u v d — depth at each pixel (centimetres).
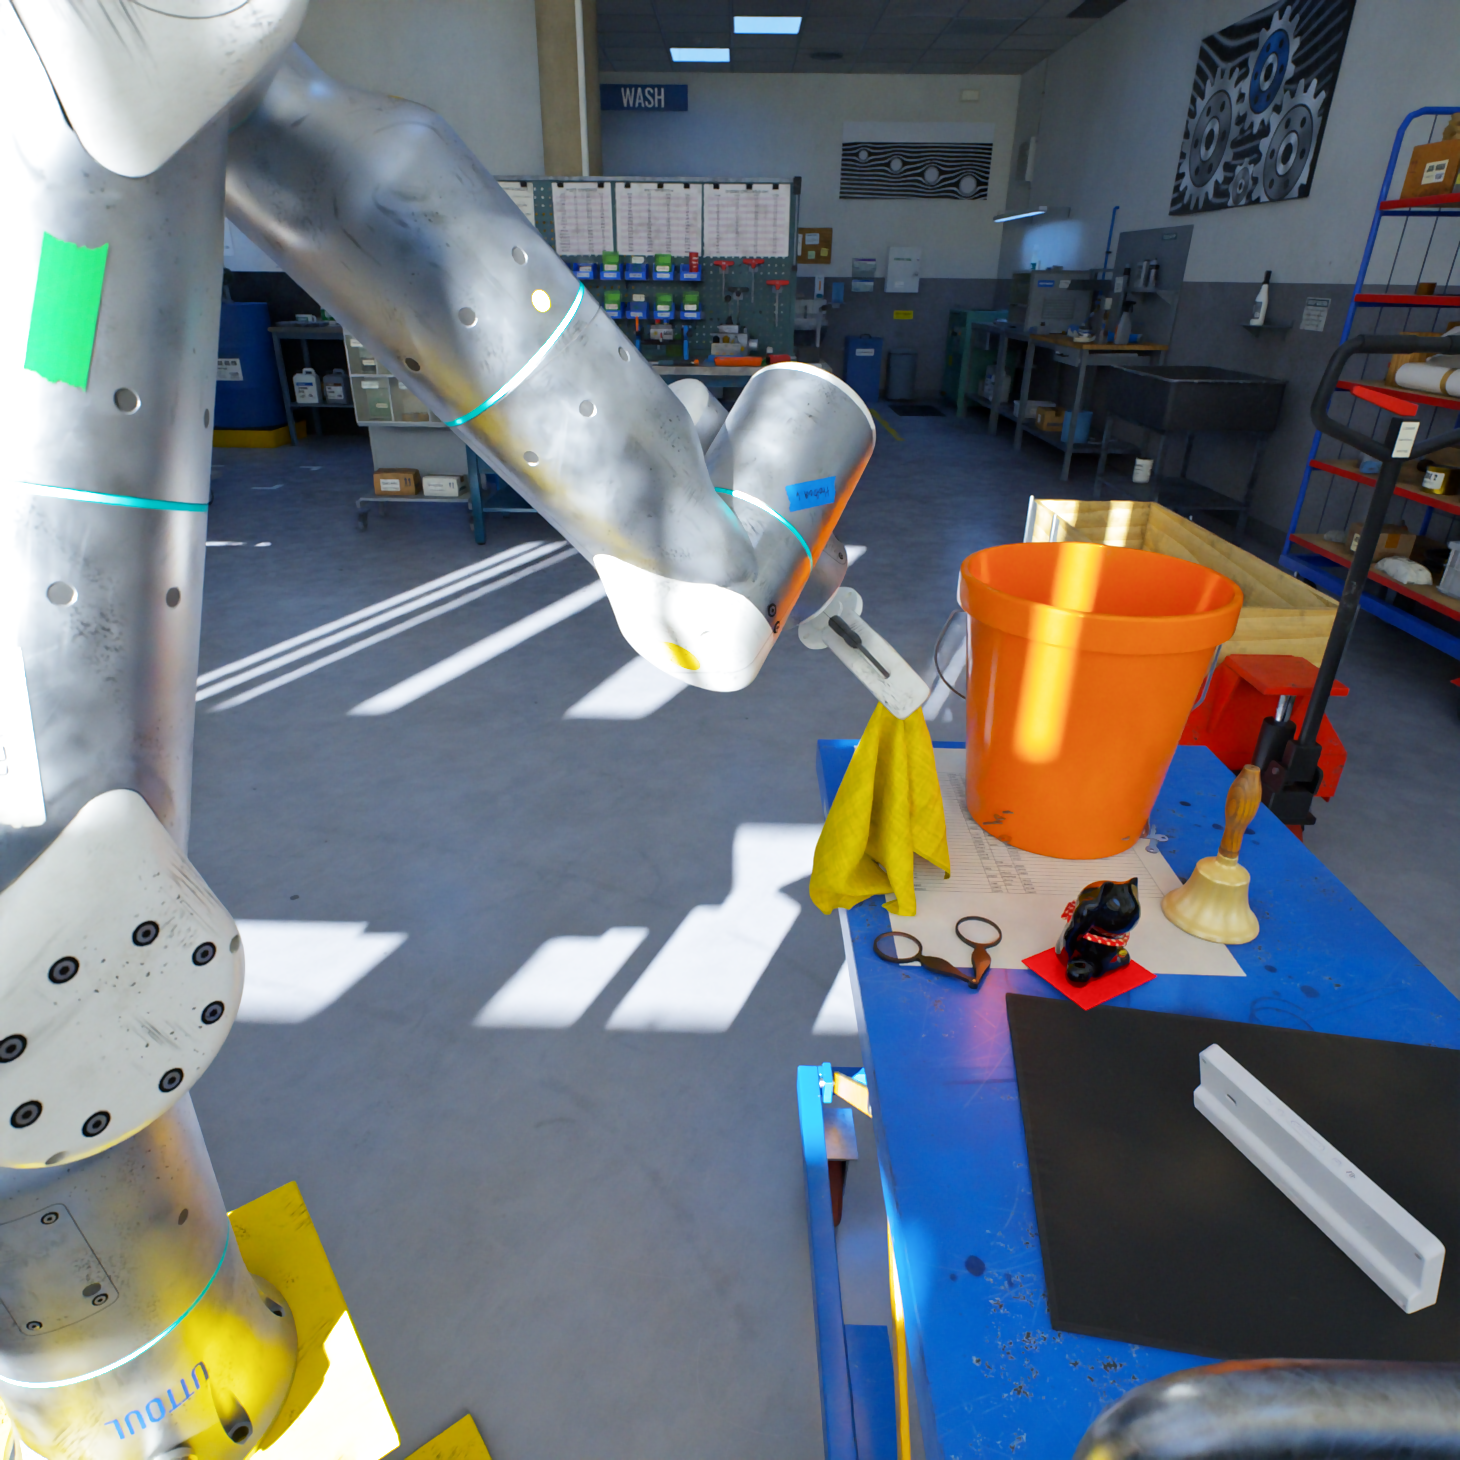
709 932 205.6
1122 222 712.5
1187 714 90.9
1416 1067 71.3
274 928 205.4
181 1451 52.4
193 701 39.6
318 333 733.0
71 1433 49.9
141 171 31.6
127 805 36.4
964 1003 77.5
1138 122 686.8
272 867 226.4
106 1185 45.5
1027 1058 71.7
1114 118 731.0
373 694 319.4
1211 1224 59.3
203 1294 52.5
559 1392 120.8
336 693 319.9
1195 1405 27.4
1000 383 838.0
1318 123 468.2
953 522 551.1
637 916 210.5
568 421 47.9
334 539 503.0
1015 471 697.9
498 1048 174.3
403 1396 120.2
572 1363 124.1
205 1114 160.1
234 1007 41.8
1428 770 276.9
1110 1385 50.9
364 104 41.5
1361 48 441.3
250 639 365.8
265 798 255.9
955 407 1036.8
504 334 44.9
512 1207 144.7
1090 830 94.0
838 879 89.2
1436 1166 63.3
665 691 324.1
